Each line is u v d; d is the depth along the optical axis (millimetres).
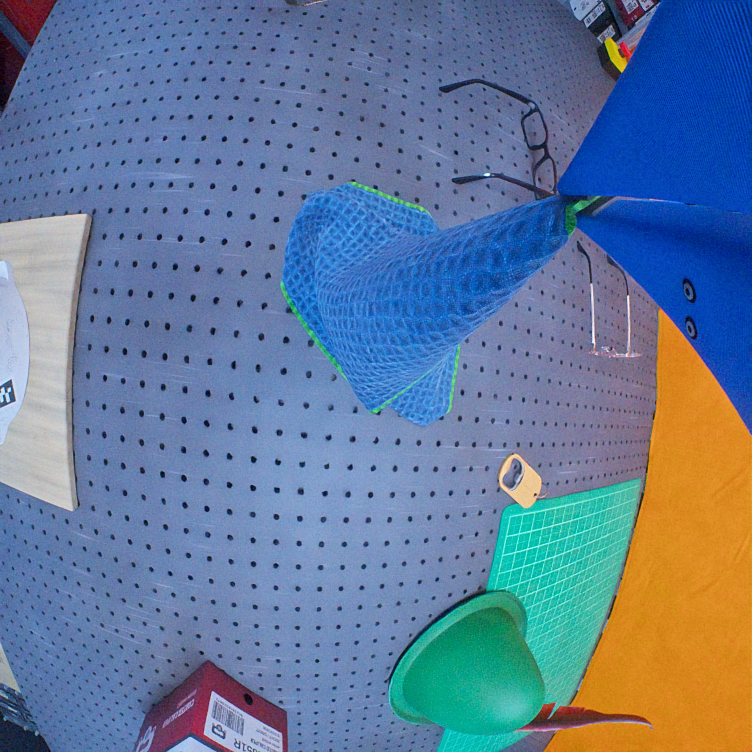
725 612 207
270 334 265
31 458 180
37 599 181
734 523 243
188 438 247
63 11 136
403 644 317
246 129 246
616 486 420
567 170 60
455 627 322
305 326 271
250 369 261
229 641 260
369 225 257
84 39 162
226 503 259
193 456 249
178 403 244
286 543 275
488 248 103
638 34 329
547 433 359
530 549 361
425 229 290
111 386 223
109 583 220
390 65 282
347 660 298
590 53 405
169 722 184
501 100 327
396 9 280
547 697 427
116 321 222
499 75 326
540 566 370
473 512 332
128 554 228
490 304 119
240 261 254
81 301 208
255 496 266
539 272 346
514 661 264
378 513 300
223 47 228
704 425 339
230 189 247
